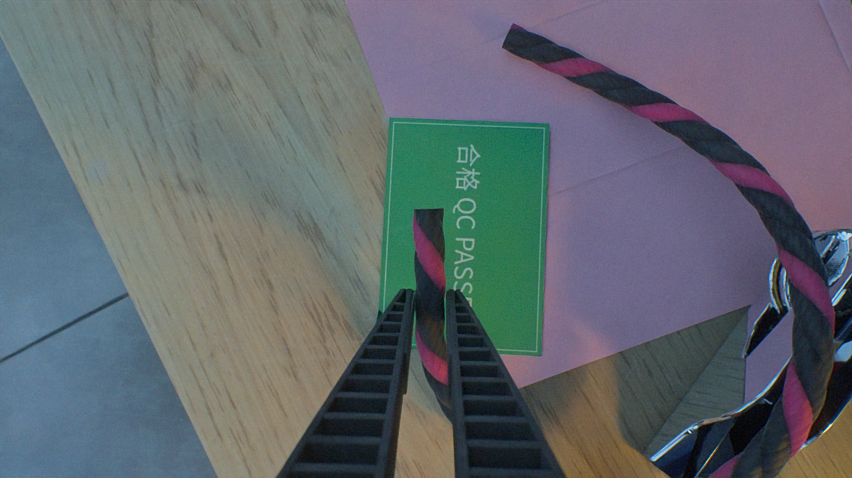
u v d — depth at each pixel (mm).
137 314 1045
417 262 199
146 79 248
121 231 243
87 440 1029
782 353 195
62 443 1030
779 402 186
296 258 241
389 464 113
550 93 243
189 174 245
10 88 1084
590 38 244
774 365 194
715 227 237
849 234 210
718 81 241
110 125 247
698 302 235
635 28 244
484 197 239
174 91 248
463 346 167
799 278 187
